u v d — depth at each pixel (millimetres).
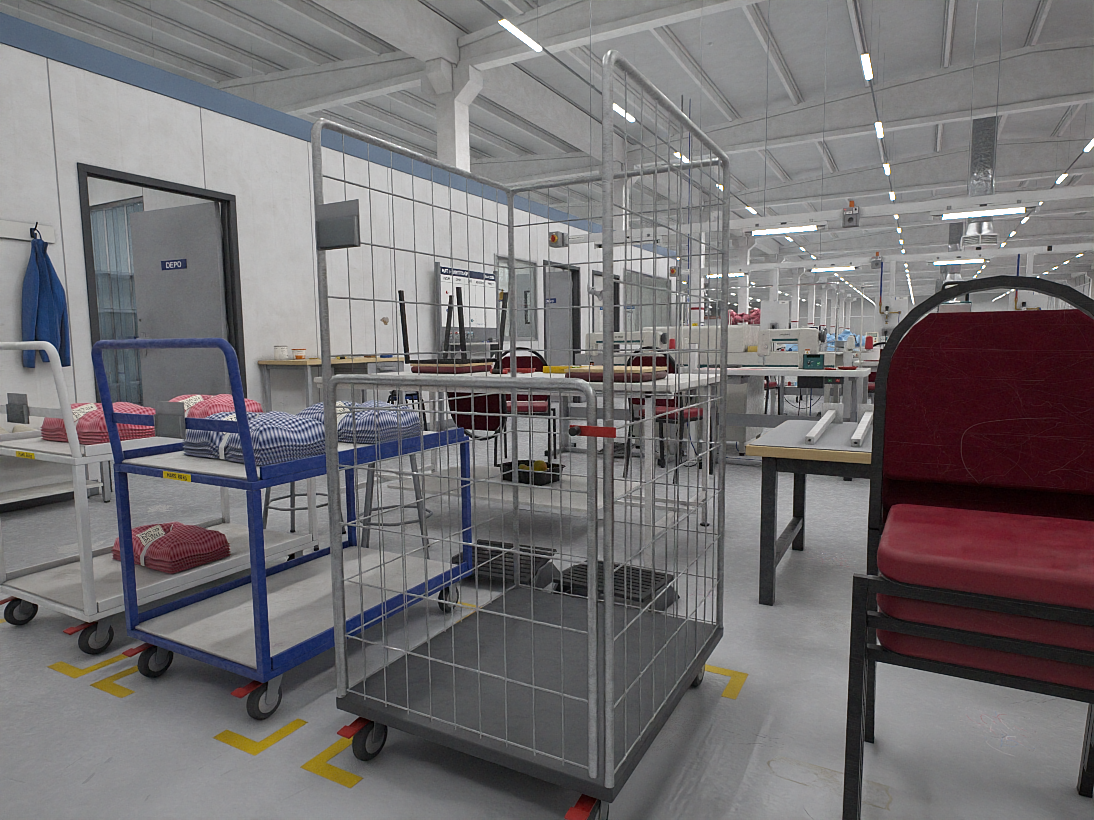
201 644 1839
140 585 2300
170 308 5544
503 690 1578
